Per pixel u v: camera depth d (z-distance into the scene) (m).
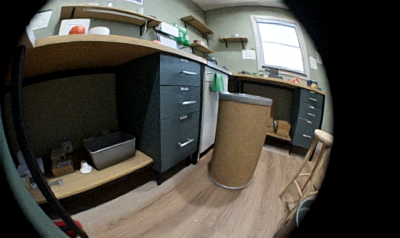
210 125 1.146
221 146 0.787
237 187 0.738
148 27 1.111
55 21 0.444
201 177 0.935
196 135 0.992
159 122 0.688
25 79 0.404
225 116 0.733
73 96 0.805
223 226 0.467
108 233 0.424
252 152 0.653
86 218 0.480
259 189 0.670
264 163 0.973
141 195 0.757
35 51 0.192
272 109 1.454
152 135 0.752
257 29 1.254
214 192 0.755
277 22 0.900
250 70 1.633
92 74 0.881
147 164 0.761
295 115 0.950
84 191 0.476
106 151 0.649
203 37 1.906
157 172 0.827
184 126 0.846
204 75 0.932
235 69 1.827
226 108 0.716
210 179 0.899
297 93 0.876
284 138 1.057
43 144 0.648
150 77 0.664
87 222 0.453
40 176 0.220
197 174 0.977
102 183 0.552
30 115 0.532
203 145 1.121
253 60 1.537
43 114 0.629
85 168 0.595
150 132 0.760
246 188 0.723
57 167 0.505
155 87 0.652
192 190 0.801
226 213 0.555
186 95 0.798
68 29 0.391
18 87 0.141
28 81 0.432
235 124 0.673
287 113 1.289
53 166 0.502
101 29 0.350
